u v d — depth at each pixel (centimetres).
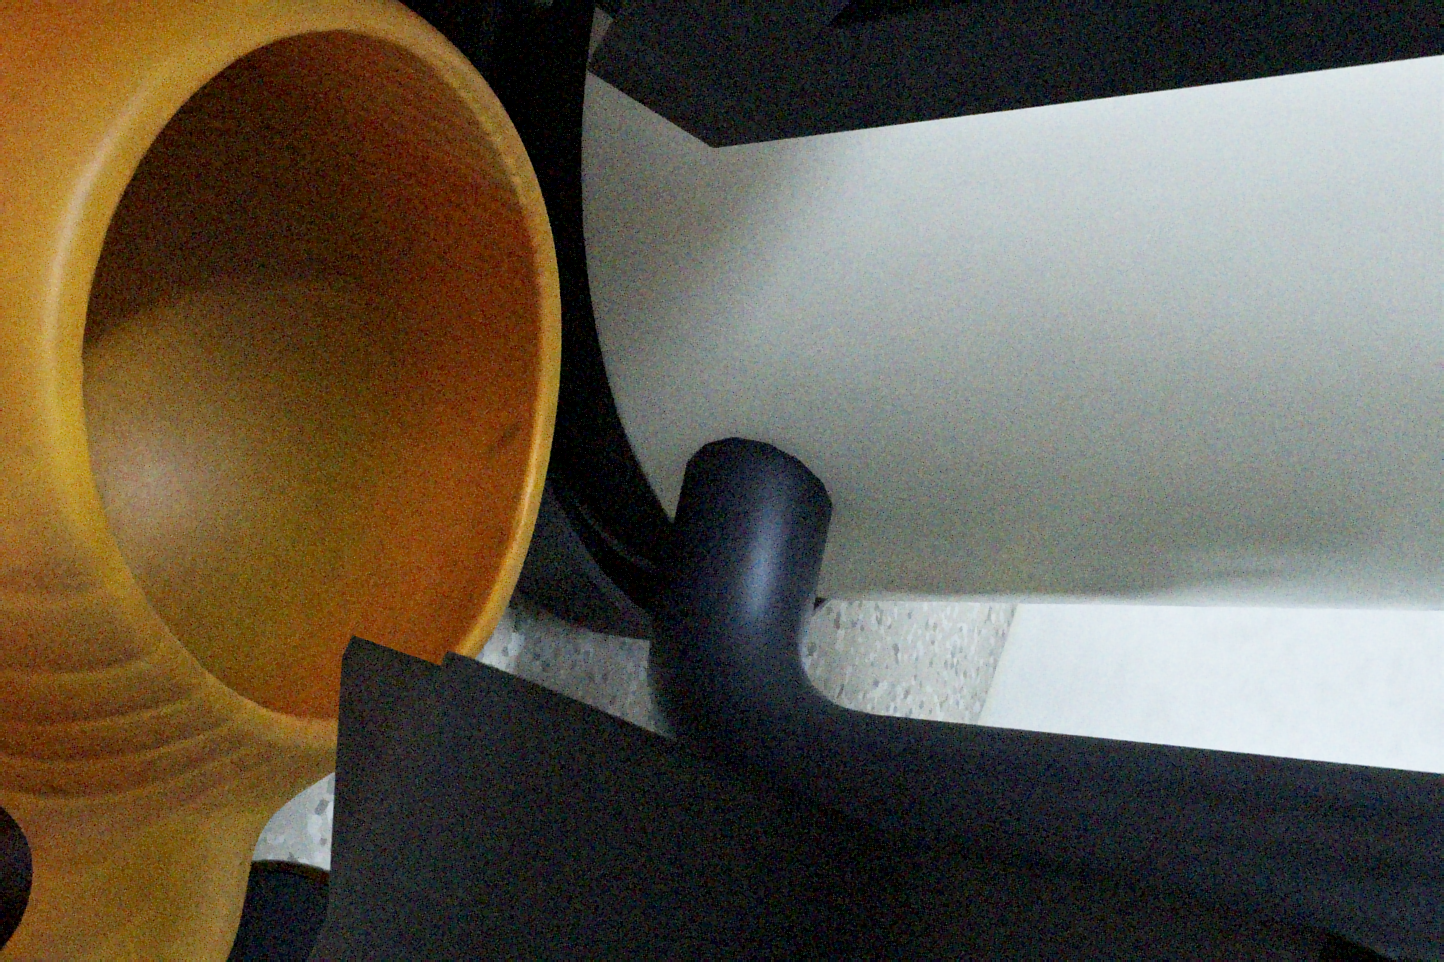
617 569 33.4
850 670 45.8
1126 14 10.3
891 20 11.0
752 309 28.4
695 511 29.1
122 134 17.3
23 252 16.9
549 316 22.9
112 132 17.3
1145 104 25.4
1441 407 25.0
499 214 22.8
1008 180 26.2
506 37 30.0
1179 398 26.4
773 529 28.7
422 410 24.6
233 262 24.7
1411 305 24.5
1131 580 30.0
